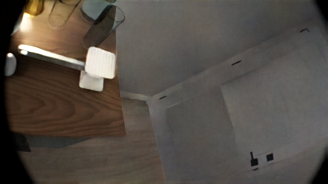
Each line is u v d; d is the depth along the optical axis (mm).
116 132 348
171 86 1607
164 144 1577
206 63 1288
